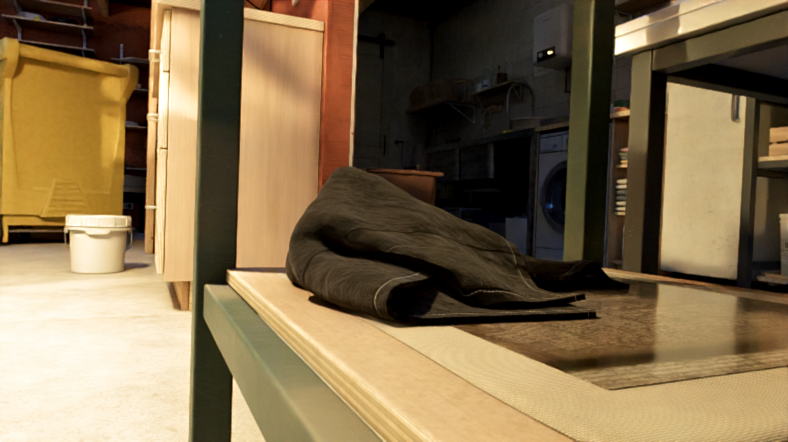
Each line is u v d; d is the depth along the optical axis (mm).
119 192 4005
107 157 3946
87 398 873
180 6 1556
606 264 3061
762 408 191
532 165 3662
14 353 1109
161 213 1585
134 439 729
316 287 363
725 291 518
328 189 457
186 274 1600
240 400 892
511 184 4826
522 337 287
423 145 6155
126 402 863
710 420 178
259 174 1674
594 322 336
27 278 2153
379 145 5992
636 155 903
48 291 1868
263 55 1665
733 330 326
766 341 298
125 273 2417
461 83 5445
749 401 198
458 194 5345
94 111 3861
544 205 3484
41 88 3607
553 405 187
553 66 4117
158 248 1586
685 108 2726
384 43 5981
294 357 293
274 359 288
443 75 6010
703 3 778
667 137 2818
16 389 902
